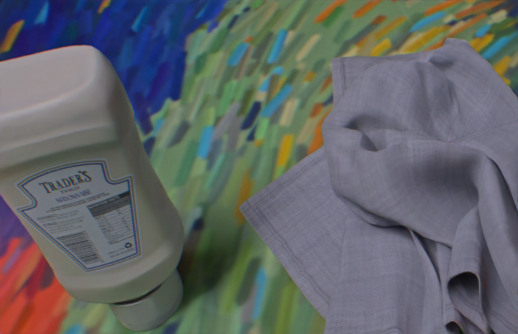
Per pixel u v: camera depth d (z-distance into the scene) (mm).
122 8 581
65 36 556
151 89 520
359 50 554
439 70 482
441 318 386
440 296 393
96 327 395
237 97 516
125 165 325
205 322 399
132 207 340
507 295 409
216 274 419
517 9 592
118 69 533
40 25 564
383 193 395
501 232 388
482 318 389
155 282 373
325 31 568
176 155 479
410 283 405
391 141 437
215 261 425
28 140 292
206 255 428
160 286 384
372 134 454
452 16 584
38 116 289
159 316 392
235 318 401
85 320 398
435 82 467
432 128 464
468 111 487
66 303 405
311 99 517
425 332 392
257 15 579
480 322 386
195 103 511
